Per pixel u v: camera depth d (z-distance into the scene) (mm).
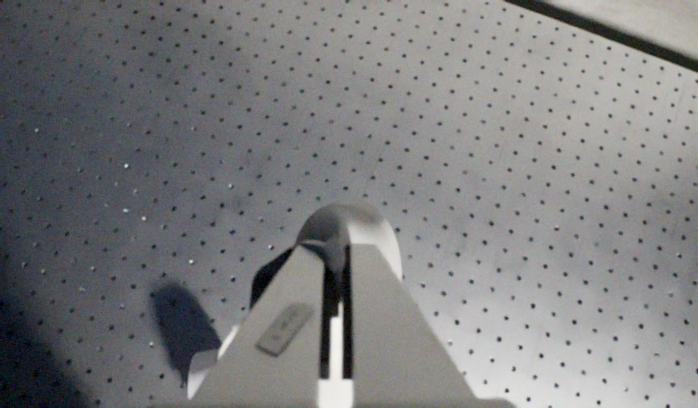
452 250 567
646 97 630
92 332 529
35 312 533
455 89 623
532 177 595
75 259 554
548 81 631
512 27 651
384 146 599
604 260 570
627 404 529
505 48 642
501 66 634
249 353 79
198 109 603
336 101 612
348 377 87
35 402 509
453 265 563
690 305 560
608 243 576
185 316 537
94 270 555
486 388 528
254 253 559
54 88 604
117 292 542
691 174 604
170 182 577
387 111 611
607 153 607
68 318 532
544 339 544
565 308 554
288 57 627
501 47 642
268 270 111
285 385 74
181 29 632
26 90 603
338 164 590
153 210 568
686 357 544
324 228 124
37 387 513
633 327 551
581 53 644
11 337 525
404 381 75
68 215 563
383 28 643
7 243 552
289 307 89
